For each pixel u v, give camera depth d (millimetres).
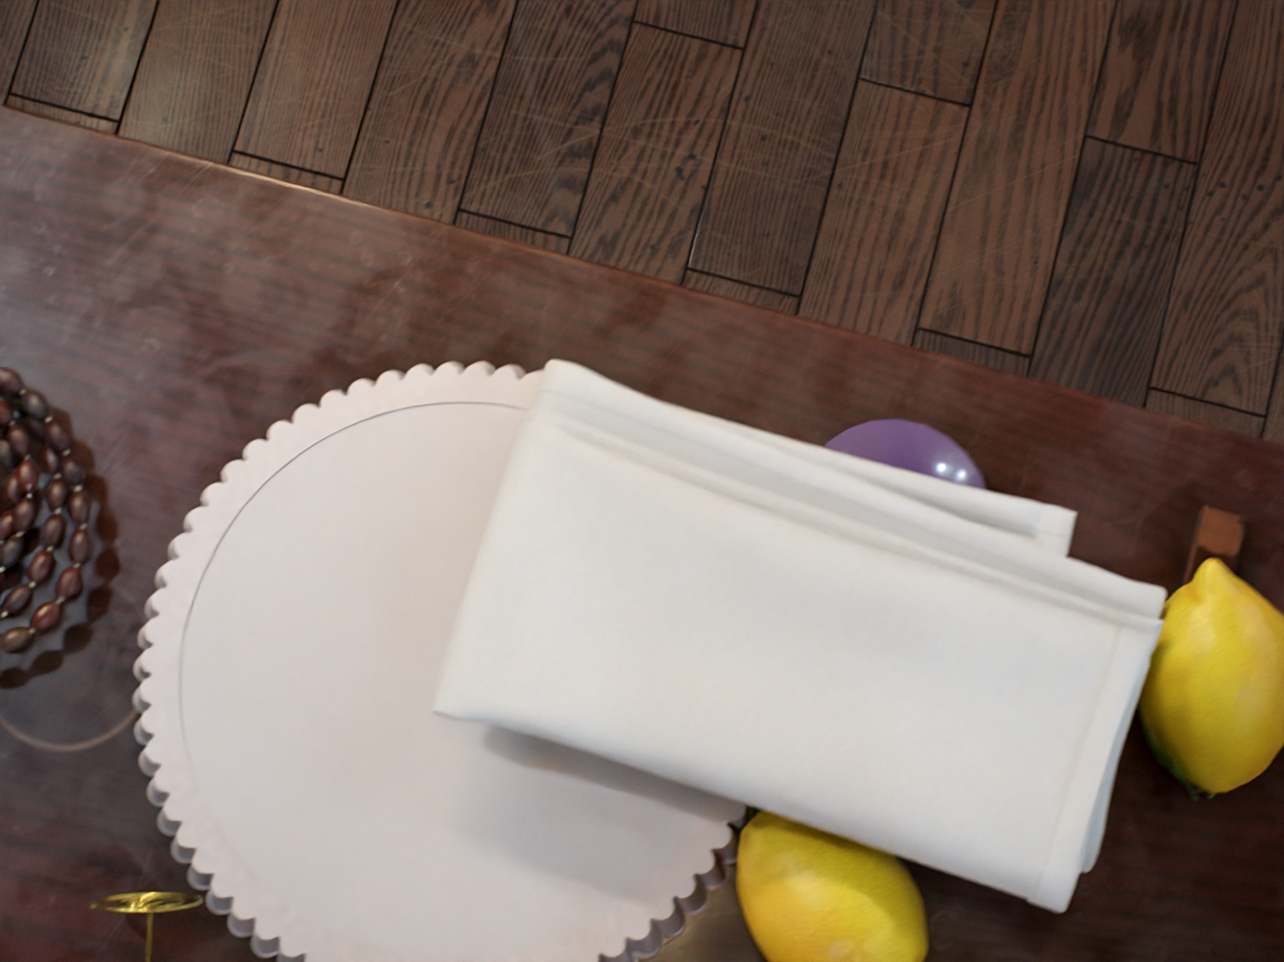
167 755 955
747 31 1715
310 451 979
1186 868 972
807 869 918
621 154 1698
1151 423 1006
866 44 1715
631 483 925
